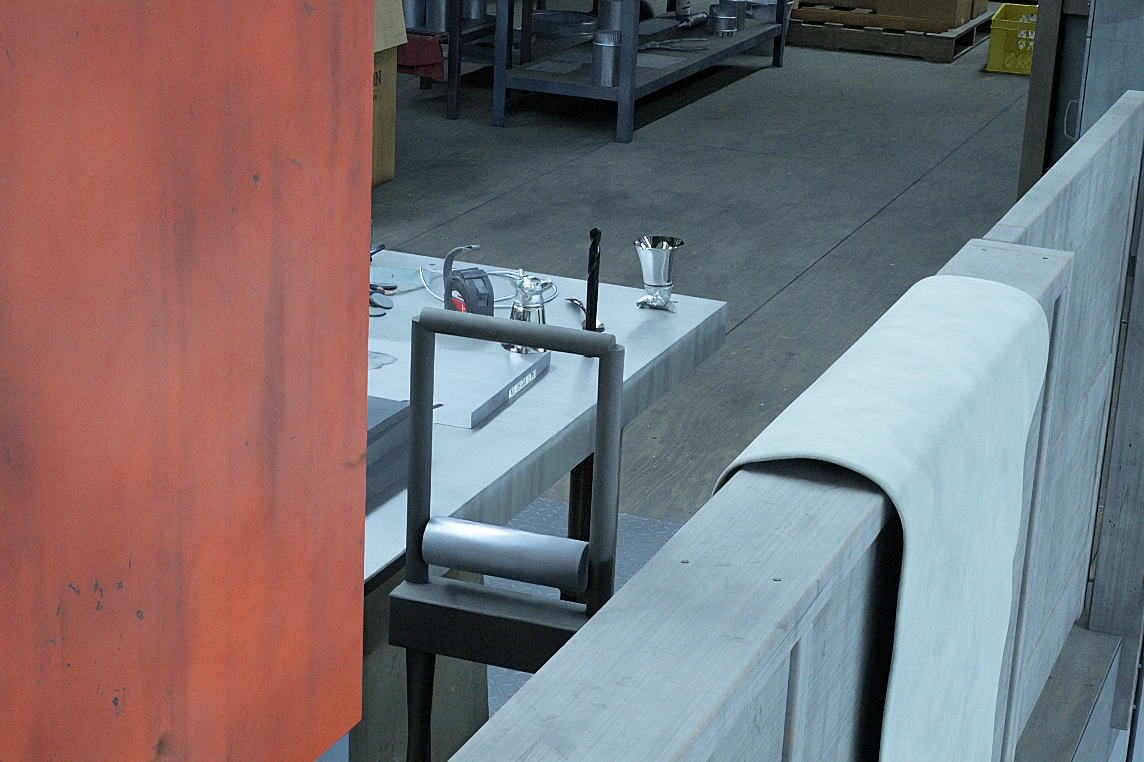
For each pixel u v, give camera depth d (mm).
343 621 1428
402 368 2534
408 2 8885
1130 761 4453
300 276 1297
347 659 1443
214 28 1163
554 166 8185
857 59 10776
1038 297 2694
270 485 1304
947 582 2223
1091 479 4212
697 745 1557
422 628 1927
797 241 7282
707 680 1632
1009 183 8276
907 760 2180
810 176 8228
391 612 1934
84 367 1098
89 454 1115
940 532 2155
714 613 1748
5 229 1019
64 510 1102
